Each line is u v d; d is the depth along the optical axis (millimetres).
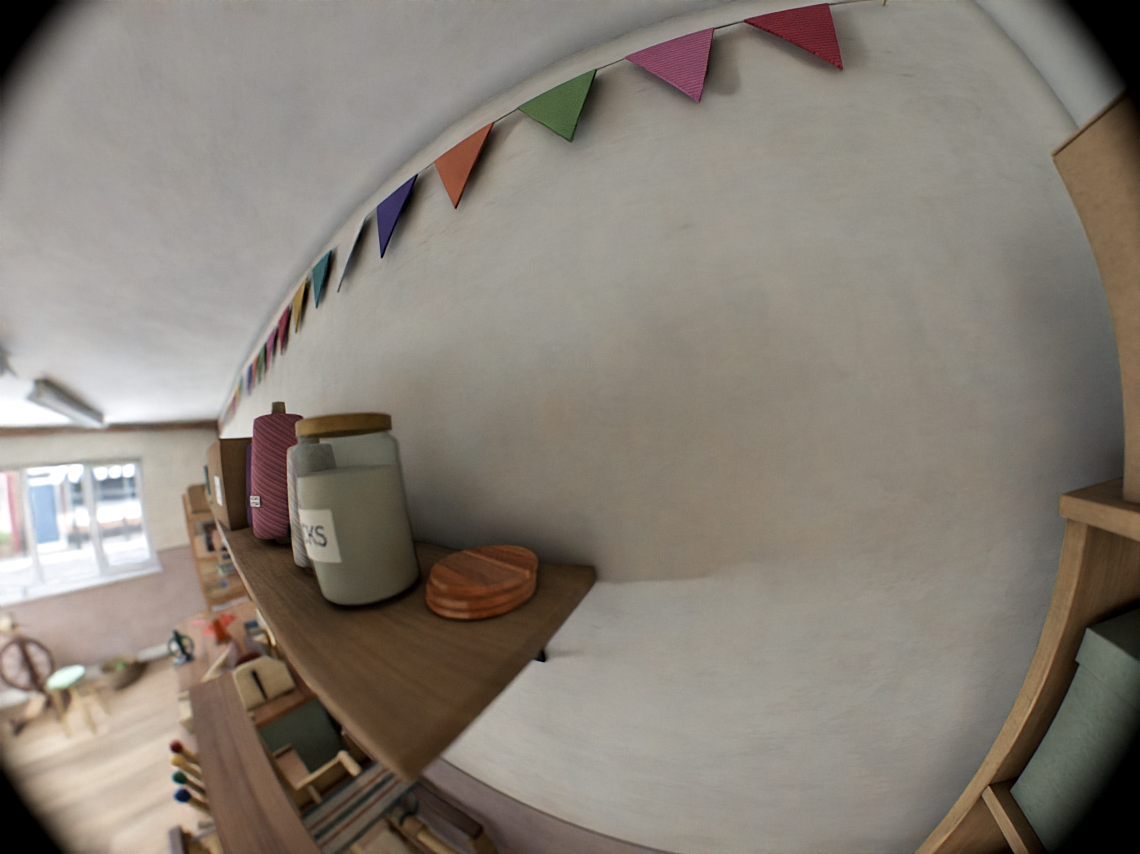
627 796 267
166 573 1484
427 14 181
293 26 129
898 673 142
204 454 2111
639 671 267
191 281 478
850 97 139
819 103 157
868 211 159
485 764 400
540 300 308
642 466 267
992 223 94
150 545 1434
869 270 167
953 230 119
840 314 185
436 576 236
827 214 178
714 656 233
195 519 1369
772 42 161
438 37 218
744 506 228
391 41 203
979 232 104
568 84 265
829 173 170
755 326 220
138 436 1453
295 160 335
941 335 139
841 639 177
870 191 154
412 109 328
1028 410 94
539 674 325
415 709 108
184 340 718
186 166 217
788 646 201
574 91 260
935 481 146
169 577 1501
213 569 1763
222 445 420
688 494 249
